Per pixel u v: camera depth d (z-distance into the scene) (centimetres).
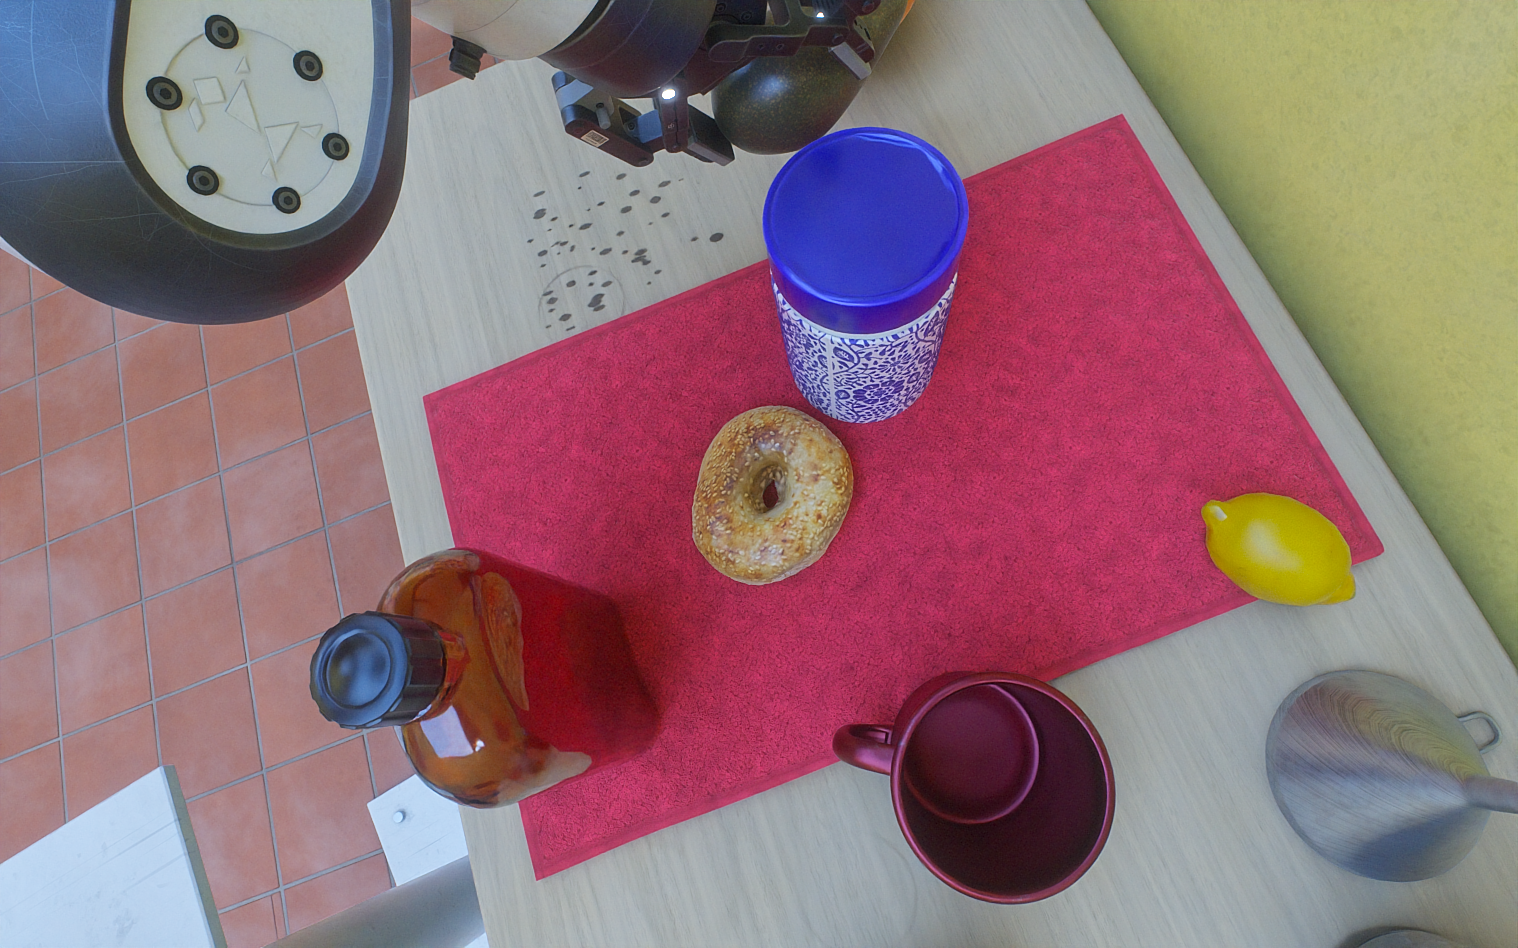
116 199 13.7
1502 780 27.5
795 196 30.6
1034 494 39.9
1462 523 37.1
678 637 40.6
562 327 47.0
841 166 30.7
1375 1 31.6
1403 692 34.0
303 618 137.6
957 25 48.8
